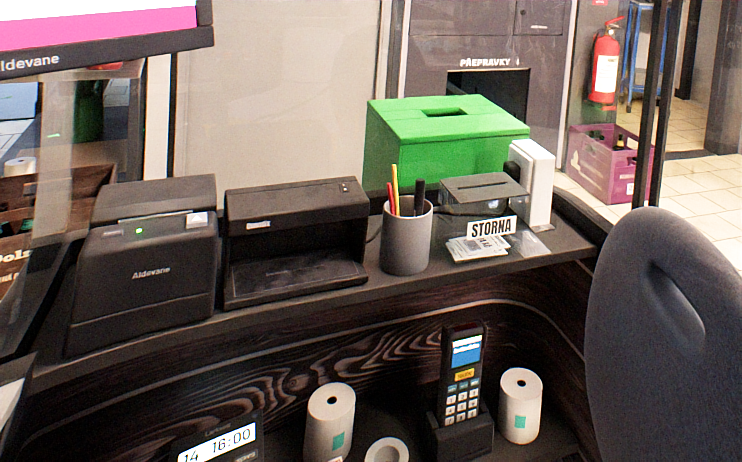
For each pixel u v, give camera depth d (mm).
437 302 1246
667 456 614
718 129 4002
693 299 615
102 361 781
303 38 2761
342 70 2861
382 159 1315
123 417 1023
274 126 2762
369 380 1203
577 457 1166
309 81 2801
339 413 1065
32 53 512
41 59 518
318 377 1155
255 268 924
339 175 2928
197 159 2641
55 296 893
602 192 3118
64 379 769
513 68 3267
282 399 1131
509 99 3494
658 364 646
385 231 967
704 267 619
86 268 756
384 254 970
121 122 3211
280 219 878
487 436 1100
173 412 1053
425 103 1455
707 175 3641
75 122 2865
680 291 699
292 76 2764
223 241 910
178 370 1045
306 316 1127
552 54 3333
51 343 799
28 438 974
